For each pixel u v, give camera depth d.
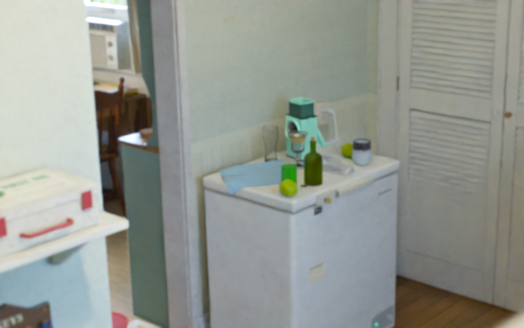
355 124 4.782
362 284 4.075
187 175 3.932
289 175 3.747
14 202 1.654
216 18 3.911
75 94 1.893
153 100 4.120
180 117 3.855
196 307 4.129
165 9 3.750
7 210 1.618
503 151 4.342
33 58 1.804
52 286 1.943
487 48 4.289
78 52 1.879
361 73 4.740
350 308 4.041
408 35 4.544
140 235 4.398
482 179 4.472
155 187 4.234
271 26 4.173
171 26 3.750
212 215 3.945
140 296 4.516
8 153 1.803
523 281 4.444
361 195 3.941
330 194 3.726
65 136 1.895
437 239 4.730
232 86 4.061
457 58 4.406
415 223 4.797
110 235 5.632
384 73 4.672
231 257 3.927
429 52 4.512
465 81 4.396
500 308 4.574
